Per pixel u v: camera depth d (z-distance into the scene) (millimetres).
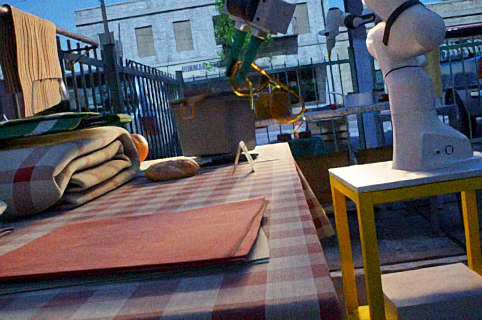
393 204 4177
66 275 343
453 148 1364
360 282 2513
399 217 3715
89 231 486
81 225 512
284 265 326
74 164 754
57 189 670
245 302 271
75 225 514
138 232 450
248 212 470
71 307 299
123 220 514
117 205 689
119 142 979
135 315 273
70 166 742
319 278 292
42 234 549
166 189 788
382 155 3195
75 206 713
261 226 445
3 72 1580
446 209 3742
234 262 324
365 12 3678
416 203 4089
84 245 426
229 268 336
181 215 504
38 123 794
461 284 1403
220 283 308
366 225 1242
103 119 807
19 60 1566
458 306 1318
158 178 905
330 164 3220
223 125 1244
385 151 3190
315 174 3241
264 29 877
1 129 796
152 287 317
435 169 1322
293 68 5393
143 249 385
